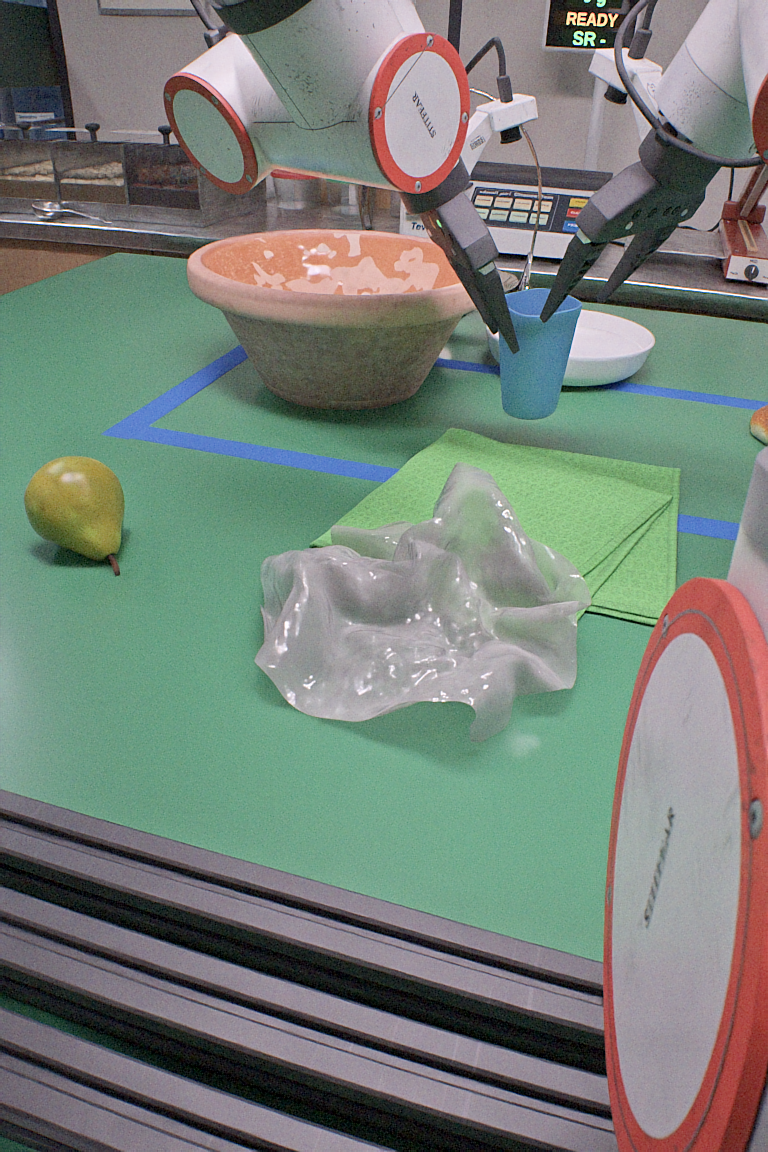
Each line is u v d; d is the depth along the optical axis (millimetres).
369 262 976
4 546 602
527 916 360
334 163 452
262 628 529
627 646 528
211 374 925
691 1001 127
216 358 972
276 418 826
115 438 770
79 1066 270
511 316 674
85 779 417
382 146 421
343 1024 287
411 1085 270
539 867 382
